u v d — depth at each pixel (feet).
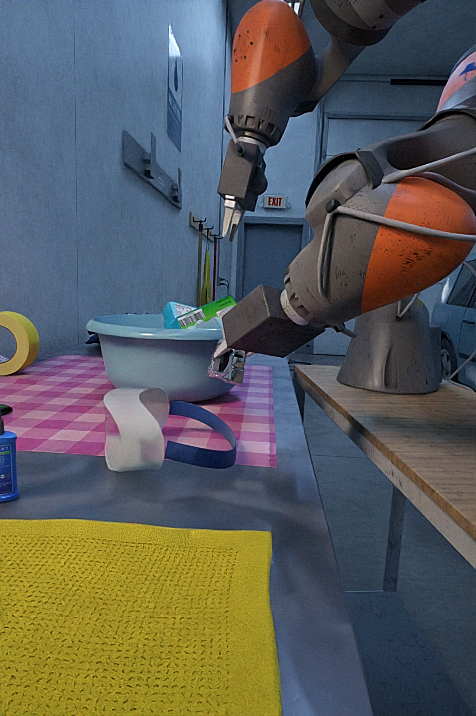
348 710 0.786
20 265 3.790
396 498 4.753
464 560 6.451
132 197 6.735
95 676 0.823
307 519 1.419
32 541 1.226
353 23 2.127
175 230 9.910
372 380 3.517
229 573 1.124
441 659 4.704
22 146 3.727
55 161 4.304
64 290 4.637
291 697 0.806
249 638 0.917
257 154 2.535
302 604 1.042
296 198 23.765
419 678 3.460
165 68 8.299
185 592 1.053
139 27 6.648
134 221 6.896
